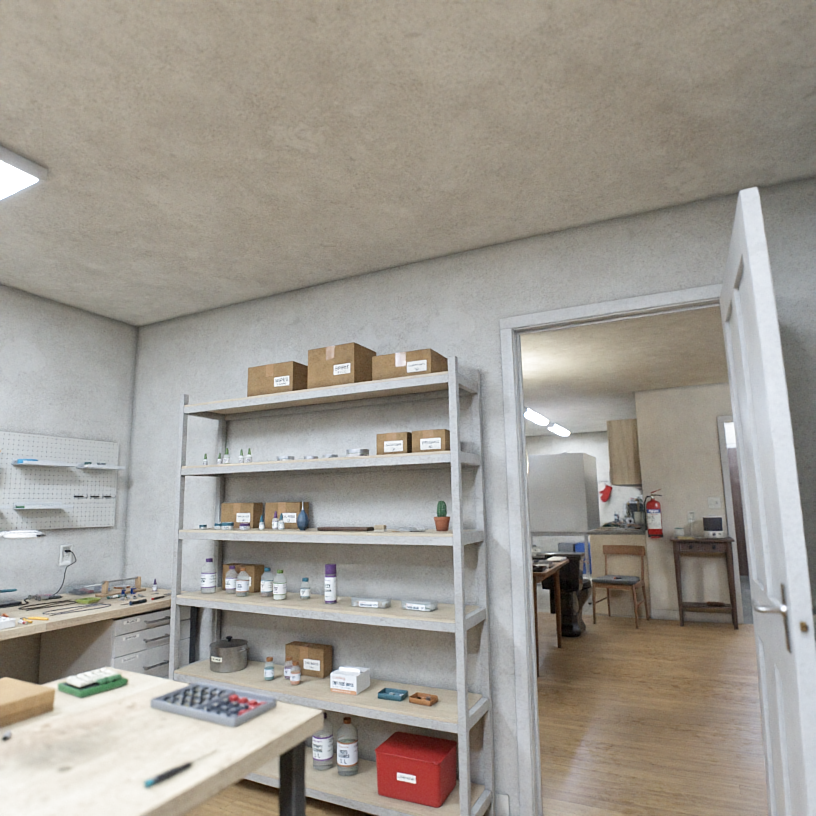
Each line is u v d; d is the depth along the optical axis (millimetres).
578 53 1430
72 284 2882
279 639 2775
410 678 2436
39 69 1433
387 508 2603
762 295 1277
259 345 3103
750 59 1443
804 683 1139
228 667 2618
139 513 3361
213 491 3109
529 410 7123
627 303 2227
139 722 1061
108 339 3402
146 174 1931
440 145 1812
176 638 2682
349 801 2145
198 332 3341
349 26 1337
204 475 2942
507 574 2308
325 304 2933
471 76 1510
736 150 1842
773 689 1516
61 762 887
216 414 3059
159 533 3259
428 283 2669
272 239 2446
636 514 7555
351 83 1529
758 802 2204
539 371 5093
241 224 2306
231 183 2005
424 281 2681
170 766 879
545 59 1450
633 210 2241
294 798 1065
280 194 2087
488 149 1837
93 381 3288
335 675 2343
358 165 1915
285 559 2824
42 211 2150
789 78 1508
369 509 2645
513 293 2467
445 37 1376
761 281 1281
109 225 2280
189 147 1790
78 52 1384
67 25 1300
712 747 2730
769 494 1431
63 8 1252
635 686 3685
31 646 2826
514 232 2422
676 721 3076
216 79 1499
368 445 2696
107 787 808
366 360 2571
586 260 2339
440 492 2494
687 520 5712
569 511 6864
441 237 2459
